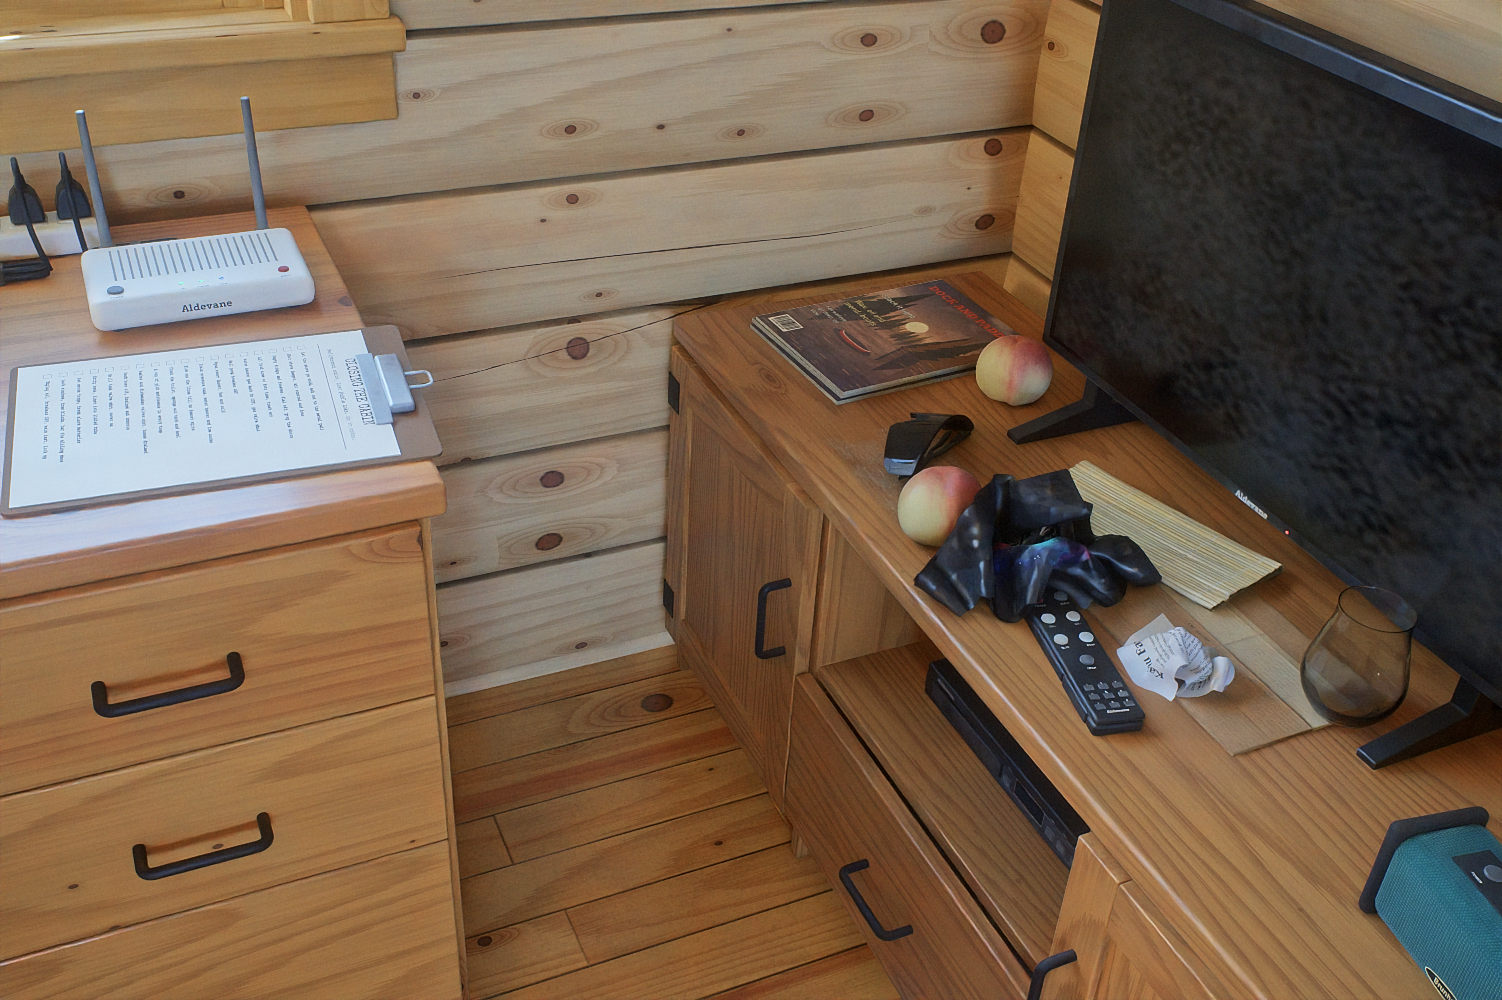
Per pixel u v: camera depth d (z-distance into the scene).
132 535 1.064
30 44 1.388
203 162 1.535
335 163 1.595
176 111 1.477
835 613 1.642
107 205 1.526
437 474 1.153
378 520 1.132
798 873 1.828
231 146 1.537
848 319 1.824
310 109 1.530
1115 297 1.558
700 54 1.705
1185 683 1.284
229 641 1.128
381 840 1.301
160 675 1.119
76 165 1.485
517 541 1.958
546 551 1.998
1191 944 1.091
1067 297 1.635
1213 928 1.077
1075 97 1.841
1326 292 1.287
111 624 1.079
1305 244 1.299
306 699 1.186
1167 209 1.456
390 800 1.281
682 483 1.905
